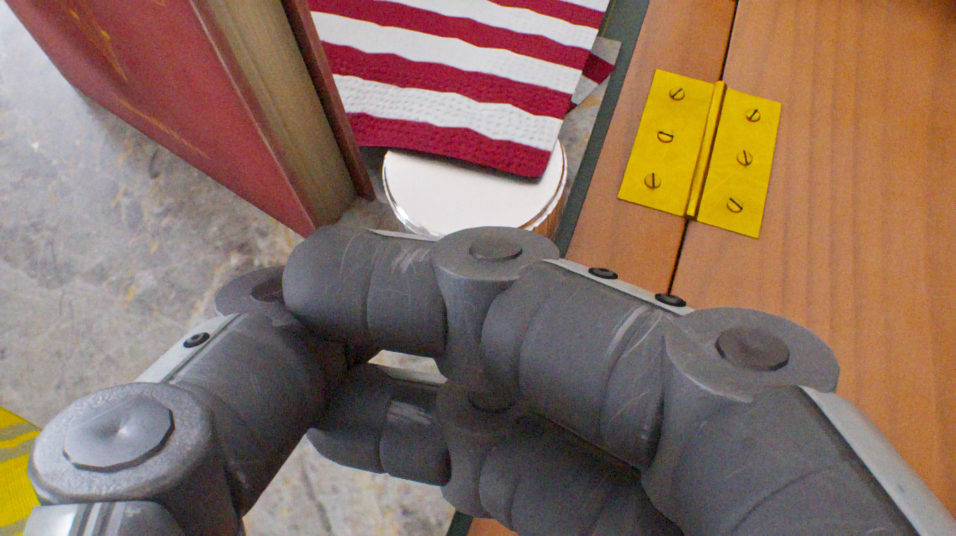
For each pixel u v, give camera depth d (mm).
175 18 104
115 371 162
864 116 188
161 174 187
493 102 164
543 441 87
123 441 64
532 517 83
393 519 144
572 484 81
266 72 123
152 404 69
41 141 196
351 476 149
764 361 61
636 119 191
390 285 83
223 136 142
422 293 83
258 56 119
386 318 84
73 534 52
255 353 82
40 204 186
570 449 85
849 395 154
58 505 56
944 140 184
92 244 178
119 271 174
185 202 182
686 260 171
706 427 58
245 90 116
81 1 126
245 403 77
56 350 165
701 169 180
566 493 81
